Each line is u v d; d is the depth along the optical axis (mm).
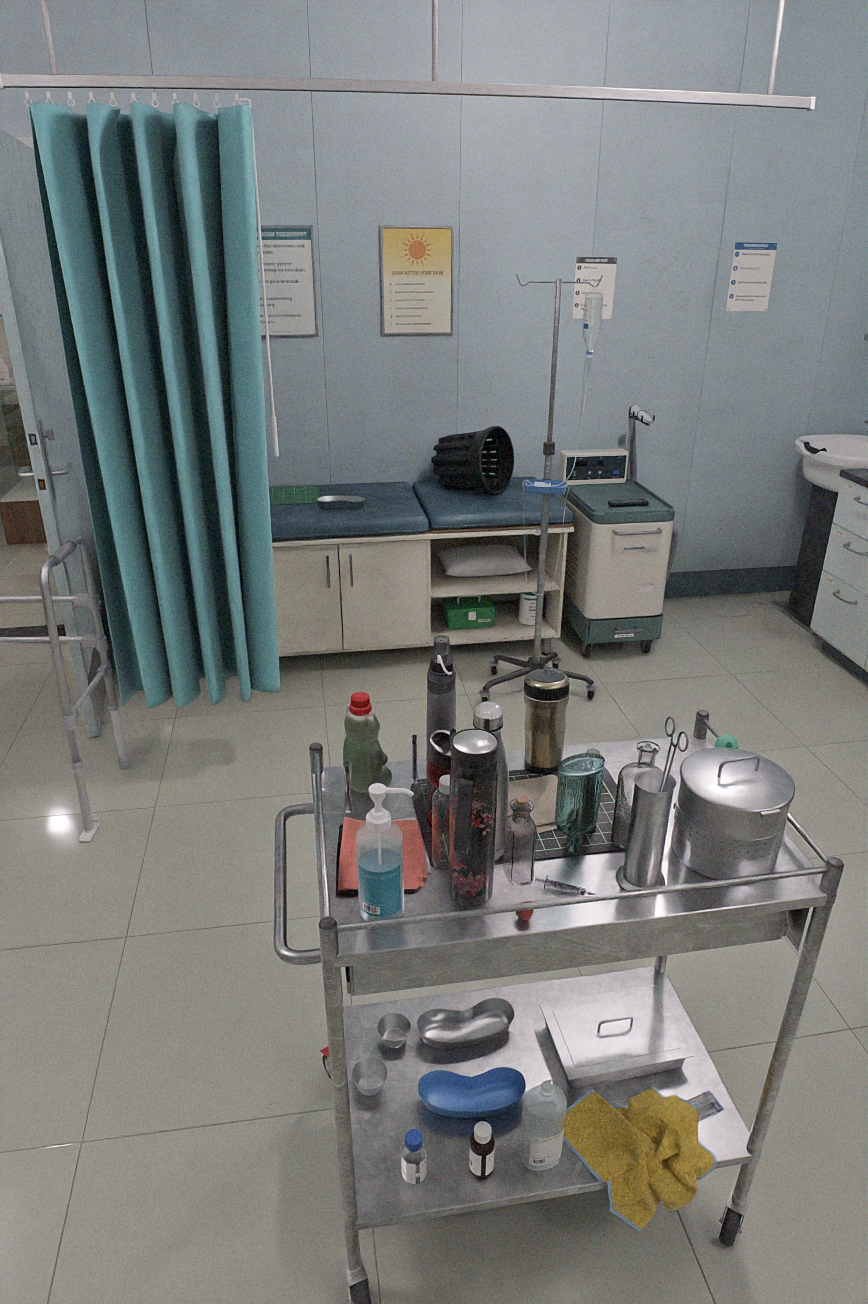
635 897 1210
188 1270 1523
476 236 3571
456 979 1231
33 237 2977
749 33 3392
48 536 2844
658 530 3492
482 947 1144
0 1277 1505
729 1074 1899
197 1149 1737
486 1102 1580
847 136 3626
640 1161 1441
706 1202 1637
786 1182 1671
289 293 3544
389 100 3299
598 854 1296
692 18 3338
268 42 3151
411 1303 1477
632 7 3289
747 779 1229
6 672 3698
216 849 2617
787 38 3421
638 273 3743
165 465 2542
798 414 4160
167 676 2834
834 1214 1612
